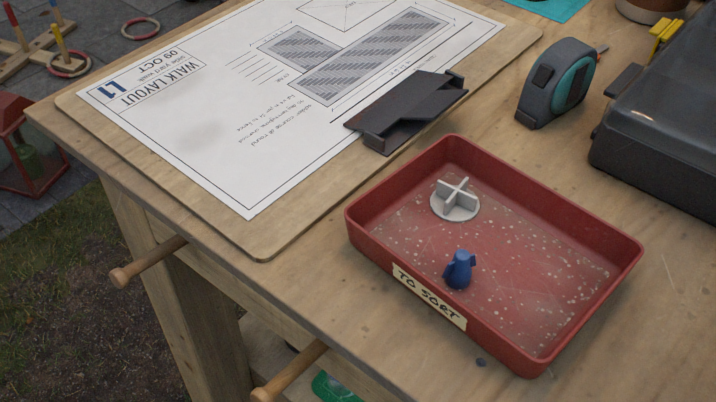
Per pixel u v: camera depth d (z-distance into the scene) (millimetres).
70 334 1444
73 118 646
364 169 594
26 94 2071
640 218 560
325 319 487
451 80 677
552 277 510
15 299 1511
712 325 484
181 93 672
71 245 1624
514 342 469
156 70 701
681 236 545
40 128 659
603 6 814
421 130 633
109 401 1333
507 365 451
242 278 526
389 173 599
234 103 661
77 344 1427
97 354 1409
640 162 563
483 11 793
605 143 577
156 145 615
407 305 496
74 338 1437
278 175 586
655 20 771
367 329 481
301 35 751
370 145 612
